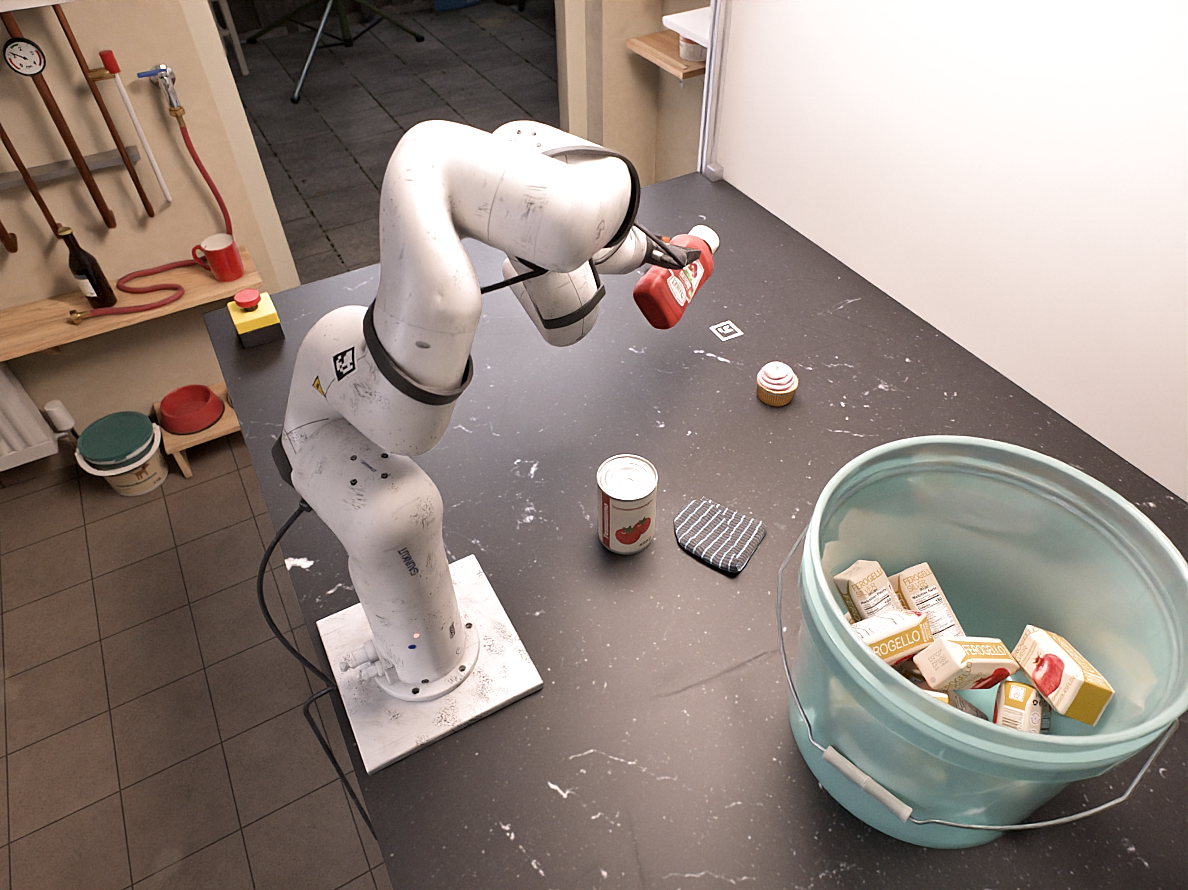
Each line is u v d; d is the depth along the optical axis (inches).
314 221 128.98
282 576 79.77
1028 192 44.31
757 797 32.22
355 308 28.38
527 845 31.11
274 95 165.26
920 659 30.79
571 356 52.27
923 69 47.51
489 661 36.19
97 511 86.33
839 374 50.45
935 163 49.05
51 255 77.13
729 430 47.09
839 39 52.33
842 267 58.94
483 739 34.13
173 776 65.92
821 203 59.18
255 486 88.41
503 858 30.80
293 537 42.09
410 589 30.26
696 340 53.19
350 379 26.40
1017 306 47.45
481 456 45.99
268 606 77.31
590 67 95.94
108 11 67.86
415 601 30.89
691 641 37.24
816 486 43.86
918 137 49.49
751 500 43.24
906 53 48.17
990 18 42.80
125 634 75.48
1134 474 44.03
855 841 31.00
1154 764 32.91
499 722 34.65
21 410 81.05
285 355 52.93
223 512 85.85
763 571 39.95
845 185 56.38
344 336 27.18
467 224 25.63
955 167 47.89
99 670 72.90
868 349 52.15
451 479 44.77
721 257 60.24
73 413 87.81
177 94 73.99
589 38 93.76
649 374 50.83
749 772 32.92
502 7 202.03
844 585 33.25
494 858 30.81
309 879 60.21
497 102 160.84
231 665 72.93
